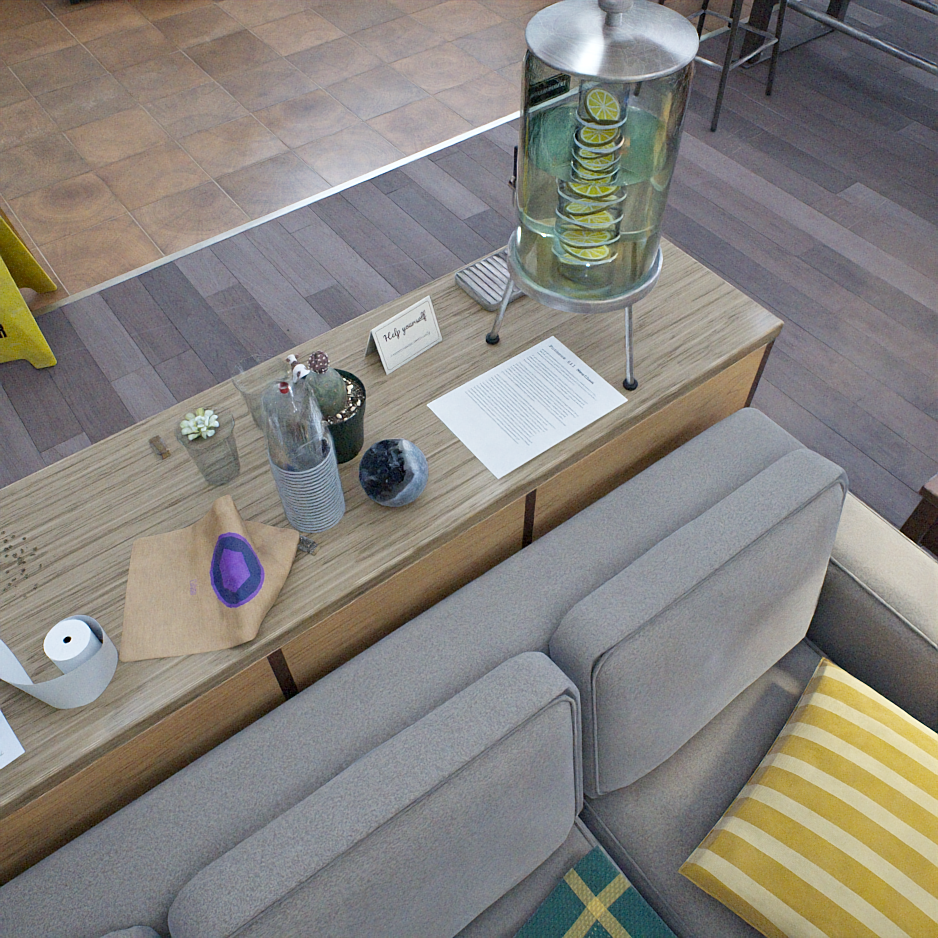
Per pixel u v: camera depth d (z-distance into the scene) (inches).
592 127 39.07
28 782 35.11
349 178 119.35
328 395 41.68
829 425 90.69
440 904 40.27
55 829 38.35
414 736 37.36
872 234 110.73
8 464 88.23
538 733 38.20
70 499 43.99
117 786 39.23
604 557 44.82
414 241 110.55
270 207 115.30
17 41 144.90
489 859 40.97
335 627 42.11
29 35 146.20
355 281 105.72
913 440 89.33
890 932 41.24
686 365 49.61
